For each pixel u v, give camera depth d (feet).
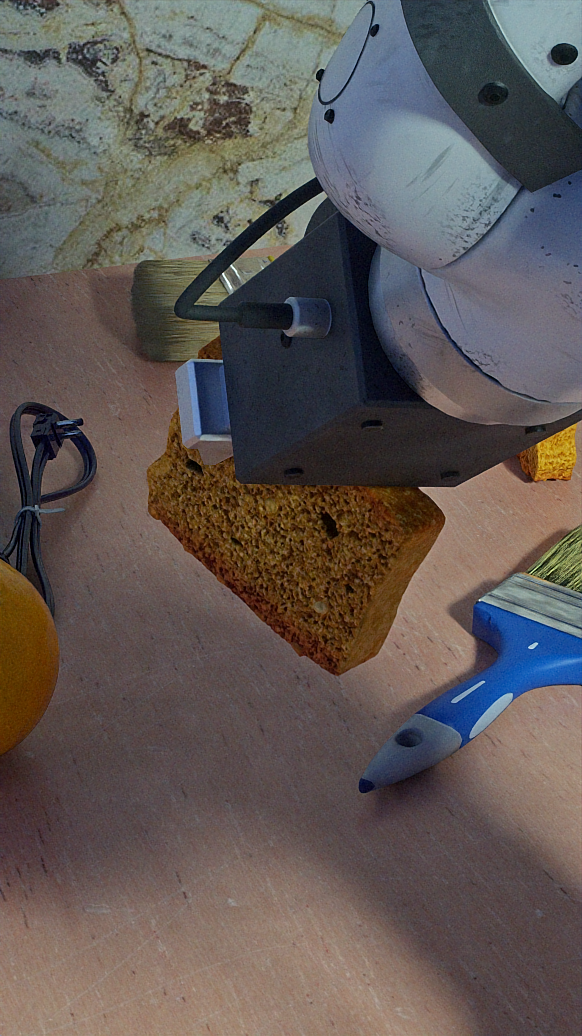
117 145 4.452
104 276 4.510
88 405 4.009
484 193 1.864
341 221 2.203
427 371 2.122
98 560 3.538
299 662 3.292
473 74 1.769
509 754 3.098
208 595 3.451
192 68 4.436
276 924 2.777
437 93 1.806
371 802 2.998
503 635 3.270
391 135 1.852
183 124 4.479
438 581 3.497
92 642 3.331
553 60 1.755
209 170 4.538
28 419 3.958
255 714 3.174
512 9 1.740
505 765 3.075
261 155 4.562
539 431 2.295
